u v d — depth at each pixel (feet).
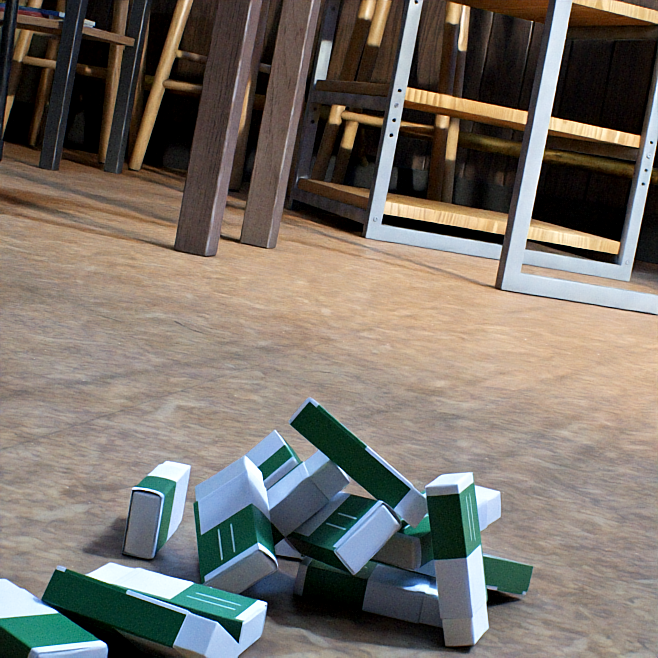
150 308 3.812
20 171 8.334
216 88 5.325
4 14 8.657
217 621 1.459
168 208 7.519
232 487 1.703
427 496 1.606
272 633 1.555
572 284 6.387
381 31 10.842
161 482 1.766
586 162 11.037
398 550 1.670
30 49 11.921
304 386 3.089
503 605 1.805
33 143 11.688
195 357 3.195
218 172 5.350
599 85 11.391
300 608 1.654
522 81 11.552
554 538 2.186
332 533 1.630
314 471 1.708
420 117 11.782
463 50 10.746
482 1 9.028
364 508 1.629
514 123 8.424
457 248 8.158
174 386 2.823
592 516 2.375
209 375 3.010
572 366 4.224
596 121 11.419
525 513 2.313
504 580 1.787
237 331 3.693
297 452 2.452
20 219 5.534
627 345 5.065
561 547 2.140
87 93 12.515
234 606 1.495
